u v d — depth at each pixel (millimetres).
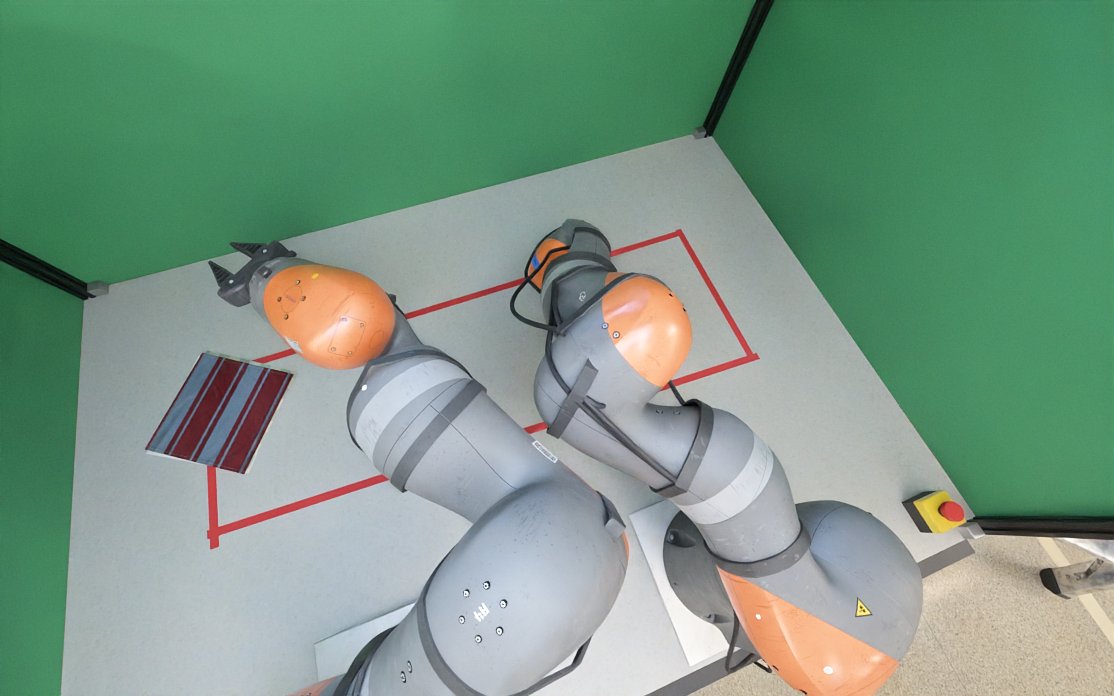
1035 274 708
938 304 868
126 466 923
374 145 1006
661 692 797
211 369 1010
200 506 896
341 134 954
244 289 582
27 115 727
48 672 760
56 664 776
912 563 497
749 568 473
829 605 458
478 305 1101
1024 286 726
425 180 1153
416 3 781
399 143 1025
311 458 941
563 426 490
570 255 683
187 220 1009
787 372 1053
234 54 753
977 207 755
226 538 874
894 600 464
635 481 941
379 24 790
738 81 1187
